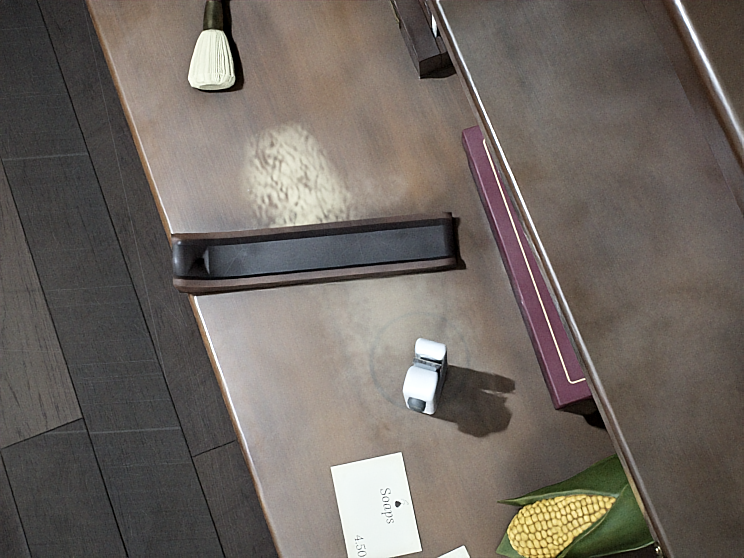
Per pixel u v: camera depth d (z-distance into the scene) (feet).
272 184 3.039
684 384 1.889
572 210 1.961
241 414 2.919
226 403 2.935
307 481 2.875
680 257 1.933
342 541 2.840
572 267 1.940
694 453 1.866
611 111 1.992
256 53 3.117
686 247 1.935
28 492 5.758
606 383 1.897
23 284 5.981
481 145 2.803
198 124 3.086
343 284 2.972
